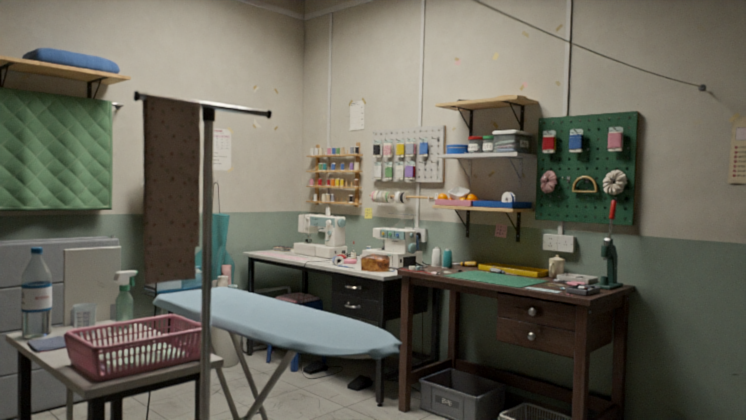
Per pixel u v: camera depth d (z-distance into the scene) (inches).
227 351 150.24
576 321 96.45
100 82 127.51
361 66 160.44
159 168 50.25
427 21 143.94
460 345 138.20
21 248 115.19
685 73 103.13
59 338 72.87
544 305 100.93
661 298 106.44
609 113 111.42
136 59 139.77
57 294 120.27
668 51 105.06
